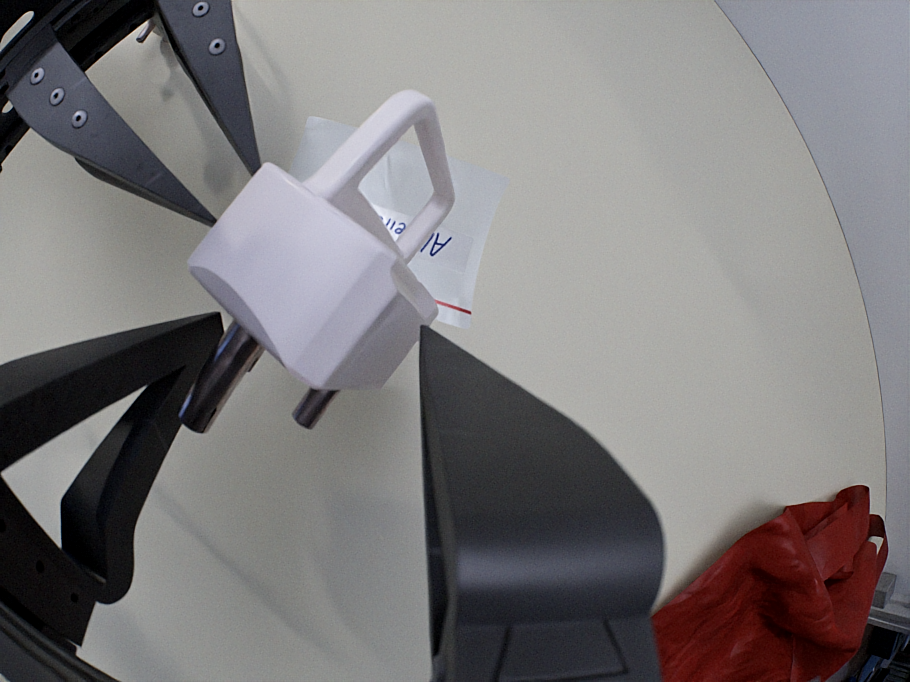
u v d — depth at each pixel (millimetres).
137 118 197
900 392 300
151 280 195
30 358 53
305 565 200
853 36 201
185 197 88
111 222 191
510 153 246
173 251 199
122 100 195
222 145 209
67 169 184
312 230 74
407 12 242
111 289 189
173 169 202
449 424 54
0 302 165
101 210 190
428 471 79
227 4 75
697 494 254
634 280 255
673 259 264
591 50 271
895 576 295
